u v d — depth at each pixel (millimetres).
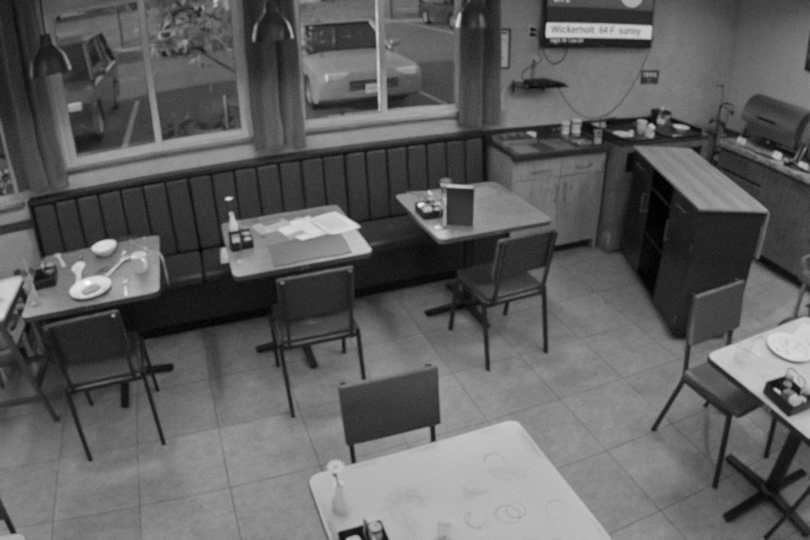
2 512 1783
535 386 3411
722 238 3369
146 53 3510
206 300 3859
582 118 4844
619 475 2771
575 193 4628
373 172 4300
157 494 2694
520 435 2018
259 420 3190
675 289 3675
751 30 4833
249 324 4037
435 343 3815
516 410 3234
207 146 3859
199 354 3730
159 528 2511
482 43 4063
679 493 2633
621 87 4838
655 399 3256
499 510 1732
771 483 2466
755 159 4449
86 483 2723
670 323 3753
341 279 2946
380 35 4009
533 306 4180
